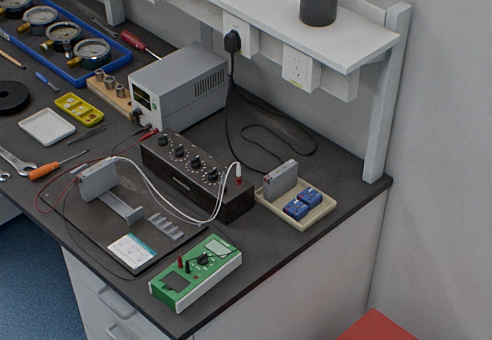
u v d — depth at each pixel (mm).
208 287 1693
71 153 2000
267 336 1964
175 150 1857
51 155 1995
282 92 2075
